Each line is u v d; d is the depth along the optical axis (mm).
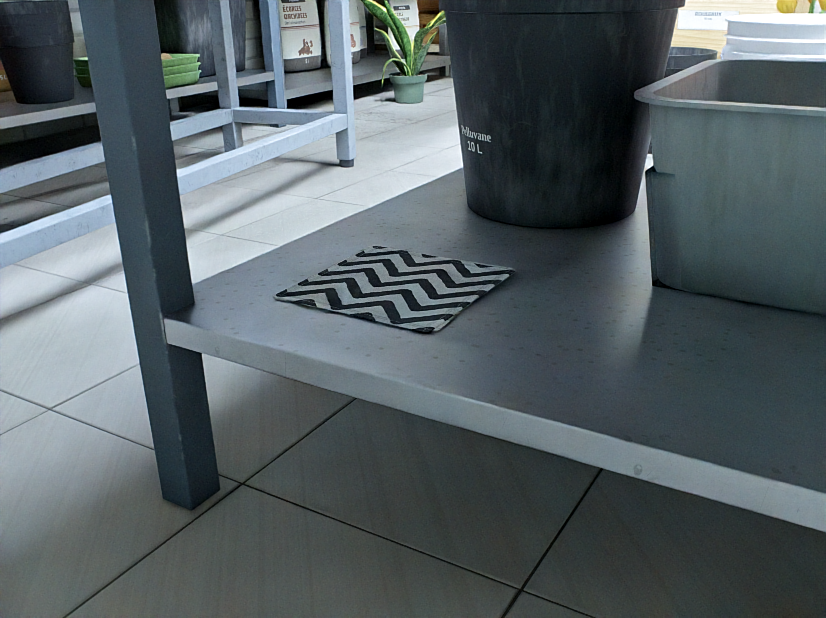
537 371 577
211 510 761
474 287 726
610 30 787
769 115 605
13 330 1160
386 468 820
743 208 647
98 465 834
